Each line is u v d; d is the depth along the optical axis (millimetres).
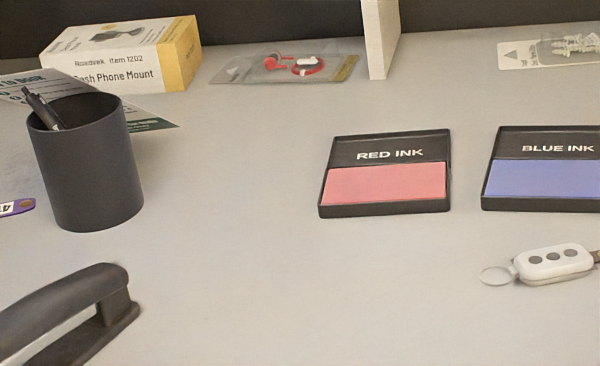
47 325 634
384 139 920
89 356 671
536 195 763
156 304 725
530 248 722
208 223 826
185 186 896
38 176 963
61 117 871
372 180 825
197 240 803
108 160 820
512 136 887
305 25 1222
